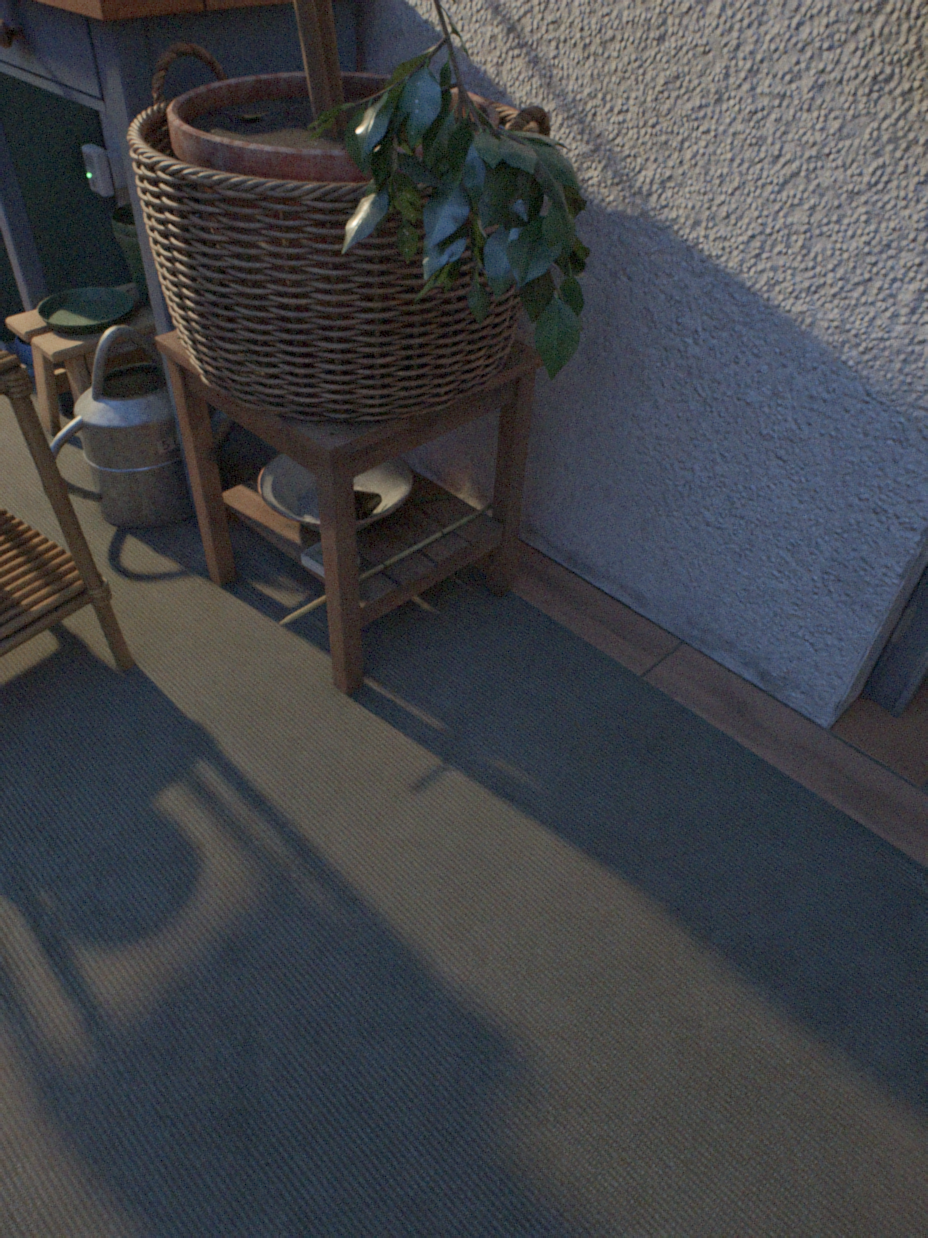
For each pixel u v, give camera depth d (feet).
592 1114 2.733
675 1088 2.800
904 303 2.890
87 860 3.308
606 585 4.604
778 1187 2.600
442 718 3.914
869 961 3.148
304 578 4.577
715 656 4.275
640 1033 2.926
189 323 3.135
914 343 2.930
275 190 2.567
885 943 3.203
